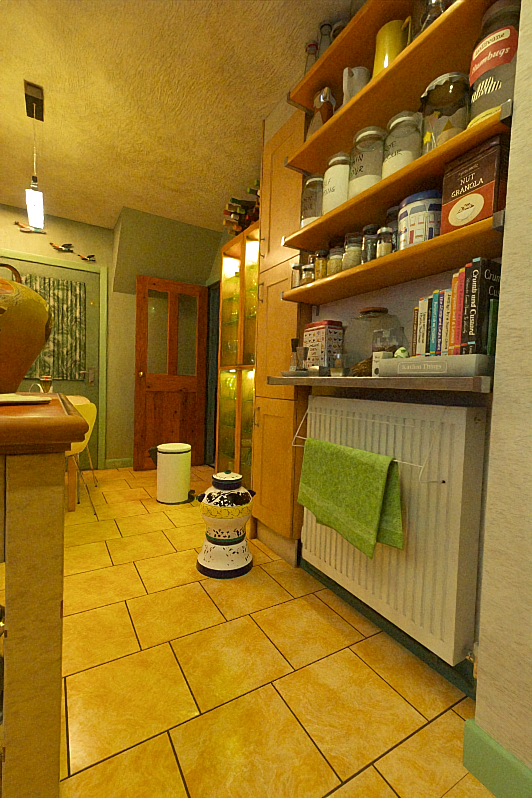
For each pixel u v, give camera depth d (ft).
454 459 3.465
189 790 2.798
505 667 2.819
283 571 6.038
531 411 2.667
